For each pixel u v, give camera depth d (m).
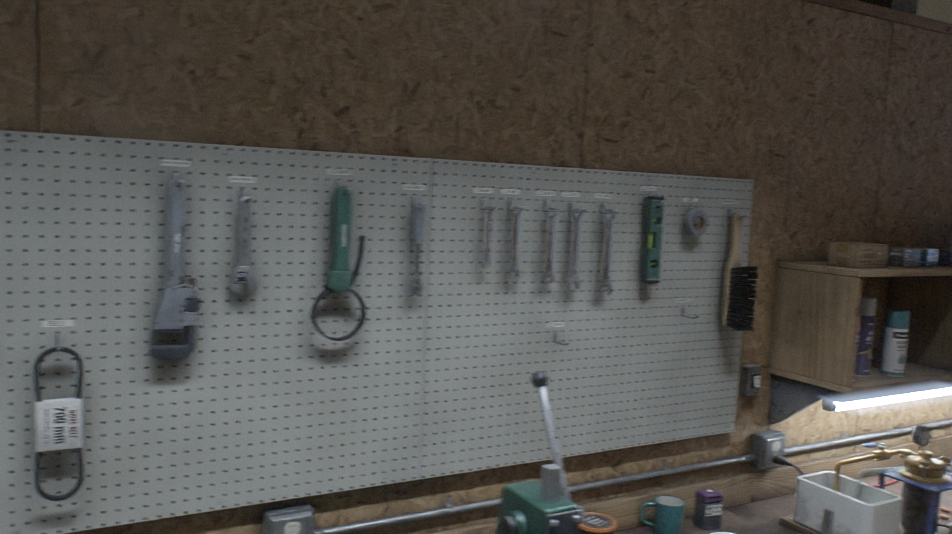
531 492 1.497
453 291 1.907
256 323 1.684
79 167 1.491
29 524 1.512
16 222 1.450
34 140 1.451
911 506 2.254
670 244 2.229
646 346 2.225
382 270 1.812
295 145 1.714
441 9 1.847
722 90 2.304
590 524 2.092
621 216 2.133
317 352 1.757
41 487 1.489
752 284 2.288
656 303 2.226
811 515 2.285
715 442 2.442
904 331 2.445
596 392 2.155
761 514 2.428
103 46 1.515
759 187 2.420
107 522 1.580
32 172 1.454
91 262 1.517
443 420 1.931
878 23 2.610
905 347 2.454
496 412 2.003
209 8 1.600
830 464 2.694
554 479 1.449
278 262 1.693
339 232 1.708
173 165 1.570
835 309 2.315
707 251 2.301
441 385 1.918
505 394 2.011
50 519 1.529
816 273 2.369
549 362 2.067
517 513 1.475
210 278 1.628
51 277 1.487
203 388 1.644
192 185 1.592
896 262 2.474
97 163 1.505
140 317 1.570
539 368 2.054
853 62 2.570
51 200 1.474
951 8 3.044
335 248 1.713
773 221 2.465
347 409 1.805
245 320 1.672
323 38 1.719
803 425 2.638
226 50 1.625
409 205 1.828
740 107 2.346
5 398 1.471
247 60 1.647
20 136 1.439
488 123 1.939
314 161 1.708
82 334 1.523
